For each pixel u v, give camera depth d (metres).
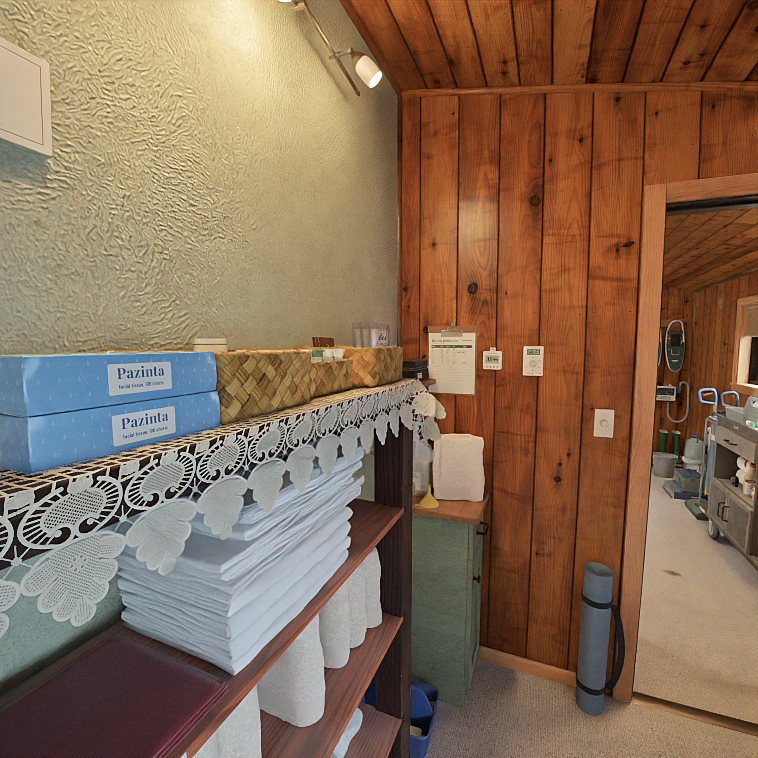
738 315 3.629
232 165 0.865
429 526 1.565
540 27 1.241
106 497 0.329
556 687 1.670
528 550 1.716
